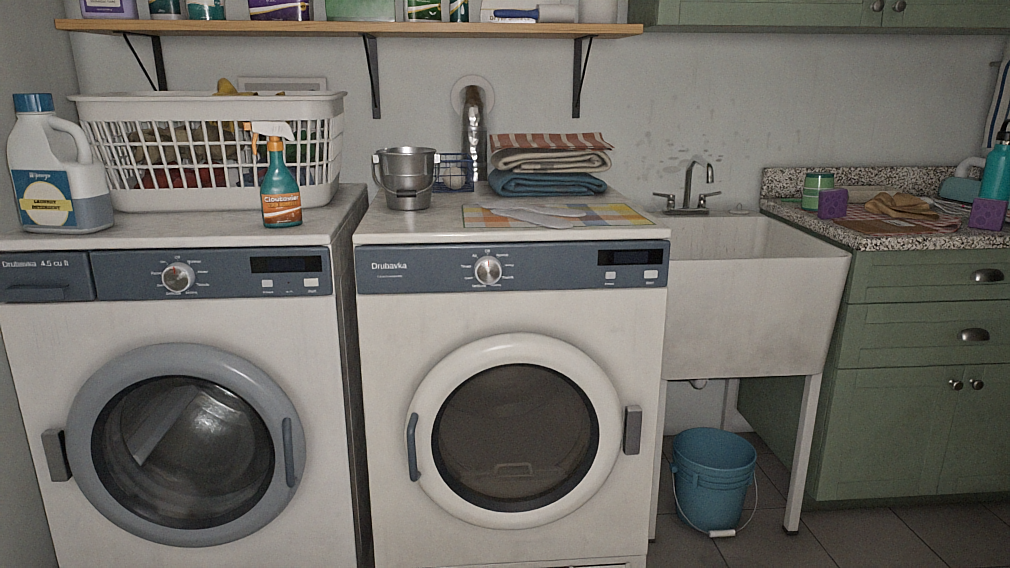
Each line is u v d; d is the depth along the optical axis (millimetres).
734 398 2390
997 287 1800
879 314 1794
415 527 1617
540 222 1463
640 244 1443
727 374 1772
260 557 1605
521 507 1588
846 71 2159
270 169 1409
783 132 2202
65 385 1433
